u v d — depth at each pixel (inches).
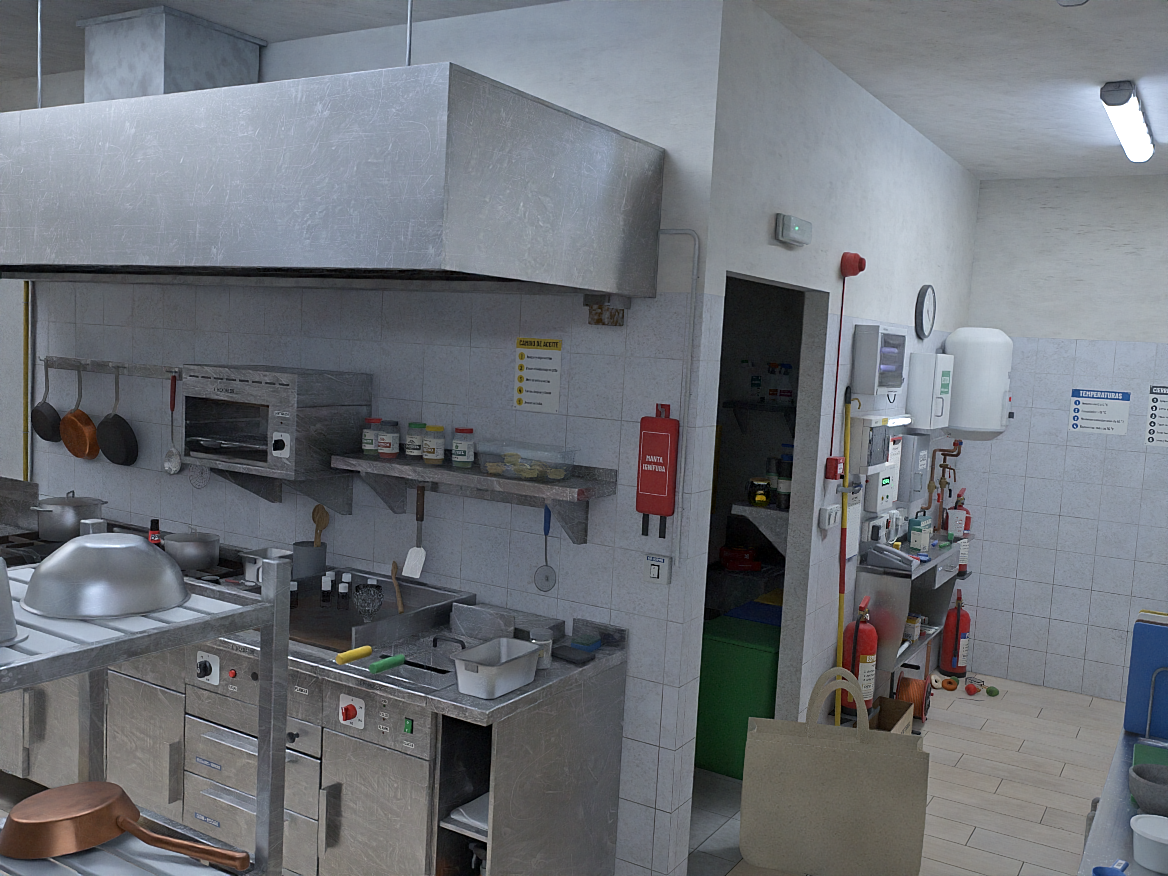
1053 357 239.46
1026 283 241.58
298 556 152.46
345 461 143.19
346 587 142.89
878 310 186.01
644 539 130.70
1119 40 136.36
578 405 134.63
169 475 176.94
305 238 101.54
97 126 117.04
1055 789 184.89
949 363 212.46
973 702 229.92
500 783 110.54
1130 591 233.86
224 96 106.31
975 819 171.01
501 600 142.56
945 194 219.03
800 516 167.46
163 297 175.38
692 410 126.39
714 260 126.38
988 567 249.15
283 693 60.80
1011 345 219.81
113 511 185.28
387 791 116.20
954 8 127.42
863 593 188.89
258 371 143.13
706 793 175.49
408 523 150.35
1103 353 234.14
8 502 187.50
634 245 122.35
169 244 111.83
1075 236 235.81
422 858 114.08
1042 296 239.98
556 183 107.42
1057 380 239.28
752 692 178.46
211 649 129.95
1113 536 235.04
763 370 275.62
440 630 135.74
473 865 117.32
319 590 150.94
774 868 150.93
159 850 62.98
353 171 97.93
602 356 132.42
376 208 96.72
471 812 115.02
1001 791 182.78
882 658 187.73
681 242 125.97
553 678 118.87
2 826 64.90
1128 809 93.57
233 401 152.39
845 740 153.81
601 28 130.04
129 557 56.89
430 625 136.15
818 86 150.50
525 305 138.03
